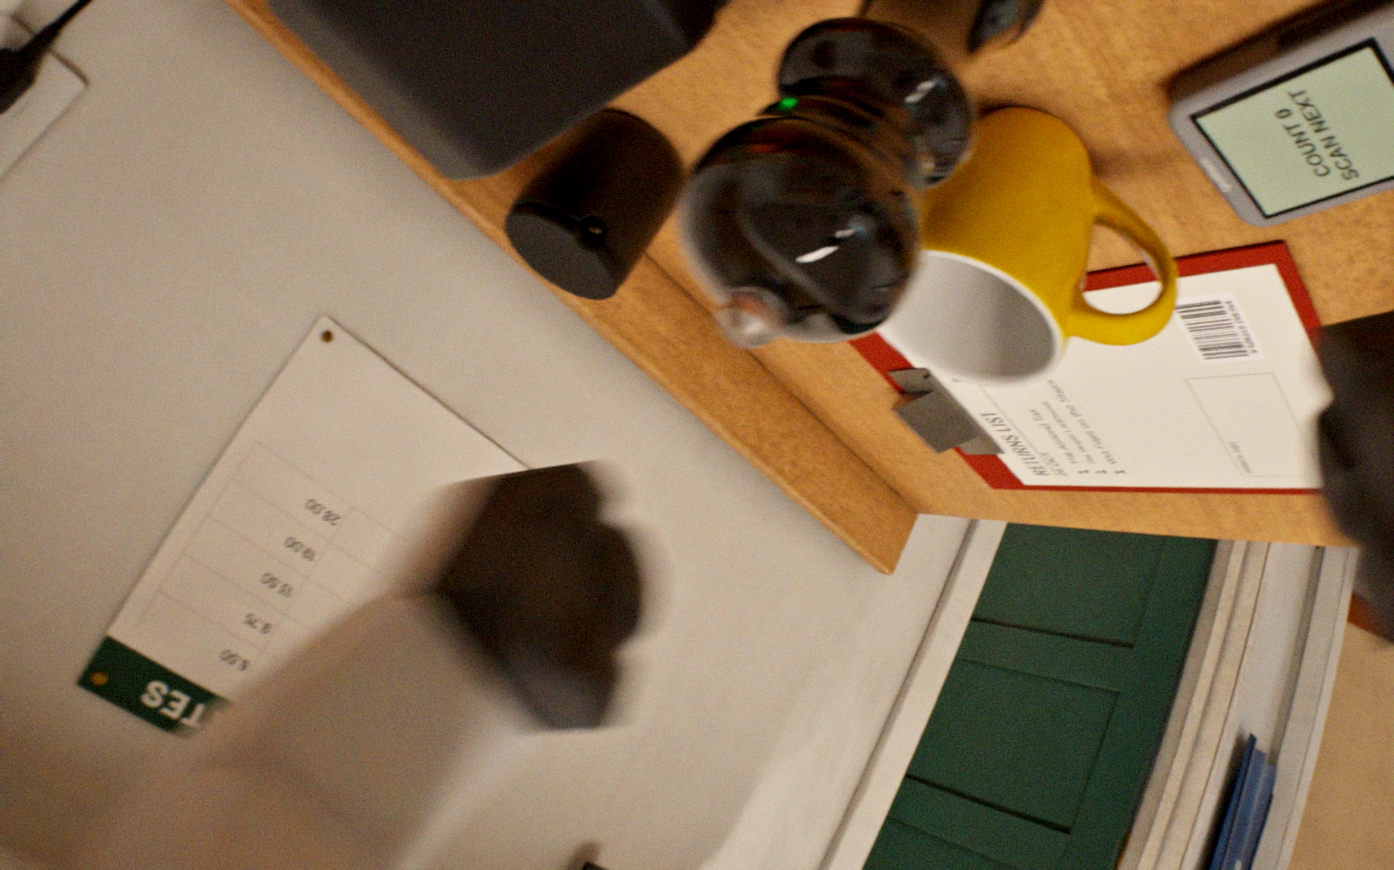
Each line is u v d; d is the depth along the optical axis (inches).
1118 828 58.95
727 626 28.36
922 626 35.06
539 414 24.16
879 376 24.96
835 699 31.63
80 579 16.13
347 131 20.55
